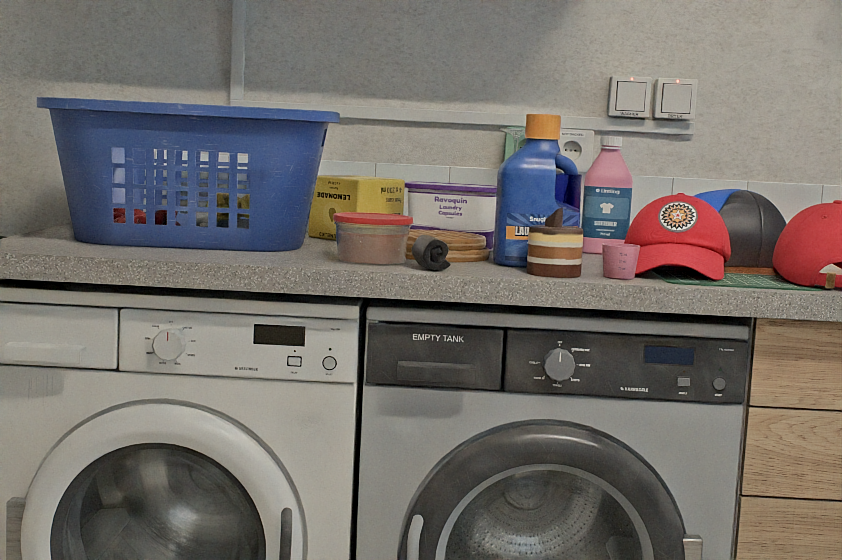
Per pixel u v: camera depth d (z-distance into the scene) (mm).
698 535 1846
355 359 1833
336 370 1834
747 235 2078
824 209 1852
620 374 1823
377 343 1827
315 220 2251
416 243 1857
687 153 2371
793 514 1846
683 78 2353
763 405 1827
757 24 2337
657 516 1809
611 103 2324
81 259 1787
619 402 1834
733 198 2121
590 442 1806
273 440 1856
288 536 1788
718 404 1832
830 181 2370
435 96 2371
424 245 1813
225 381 1847
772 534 1851
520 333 1820
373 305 1839
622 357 1819
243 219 2102
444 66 2363
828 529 1847
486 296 1777
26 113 2397
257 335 1829
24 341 1842
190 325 1832
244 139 1915
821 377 1819
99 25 2372
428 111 2359
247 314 1843
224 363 1838
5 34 2379
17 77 2389
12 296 1838
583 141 2328
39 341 1841
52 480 1828
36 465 1872
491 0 2345
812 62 2343
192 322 1831
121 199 2195
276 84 2377
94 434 1820
